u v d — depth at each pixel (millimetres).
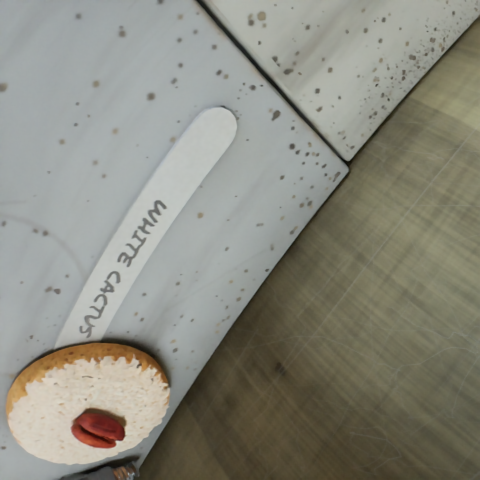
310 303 161
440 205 165
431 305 147
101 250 96
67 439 87
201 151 114
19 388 71
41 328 82
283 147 144
